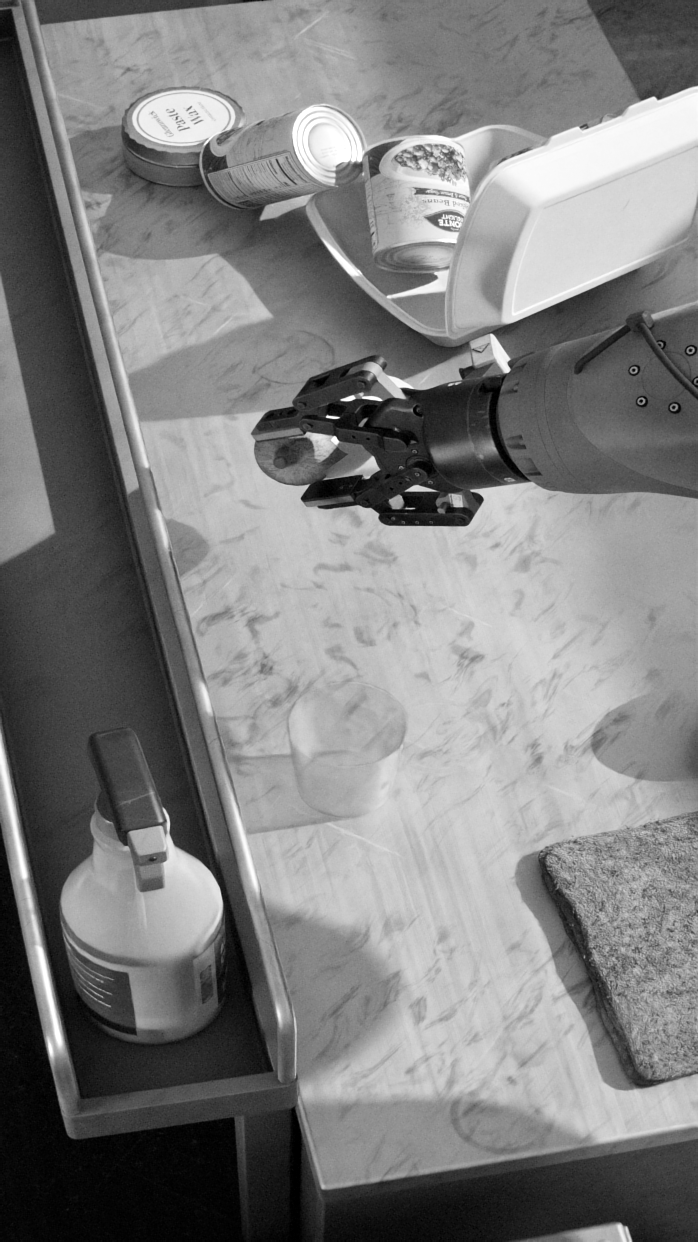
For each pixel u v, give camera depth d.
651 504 1.734
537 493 1.739
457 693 1.628
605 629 1.664
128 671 1.593
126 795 1.176
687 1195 1.597
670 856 1.533
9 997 1.888
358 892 1.531
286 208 1.923
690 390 1.280
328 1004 1.480
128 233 1.903
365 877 1.538
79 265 1.776
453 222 1.810
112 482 1.694
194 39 2.060
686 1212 1.637
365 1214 1.494
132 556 1.653
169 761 1.549
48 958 1.415
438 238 1.801
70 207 1.683
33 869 1.496
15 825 1.360
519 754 1.598
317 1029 1.469
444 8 2.094
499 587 1.685
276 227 1.909
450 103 2.010
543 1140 1.423
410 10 2.091
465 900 1.528
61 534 1.664
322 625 1.662
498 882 1.537
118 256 1.886
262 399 1.792
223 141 1.873
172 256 1.886
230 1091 1.363
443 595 1.680
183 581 1.684
